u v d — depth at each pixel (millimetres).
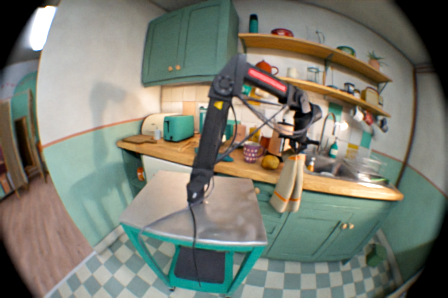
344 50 487
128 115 991
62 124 433
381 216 402
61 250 434
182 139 986
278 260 903
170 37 778
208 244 302
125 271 647
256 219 370
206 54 762
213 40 709
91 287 343
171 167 797
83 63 436
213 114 334
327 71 738
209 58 767
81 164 623
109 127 830
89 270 475
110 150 877
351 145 839
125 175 1066
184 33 732
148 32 798
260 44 809
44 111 275
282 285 659
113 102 808
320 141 885
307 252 714
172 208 392
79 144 593
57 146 418
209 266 640
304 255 730
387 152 646
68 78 375
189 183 409
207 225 343
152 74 935
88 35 349
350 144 841
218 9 594
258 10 713
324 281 565
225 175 710
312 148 1001
